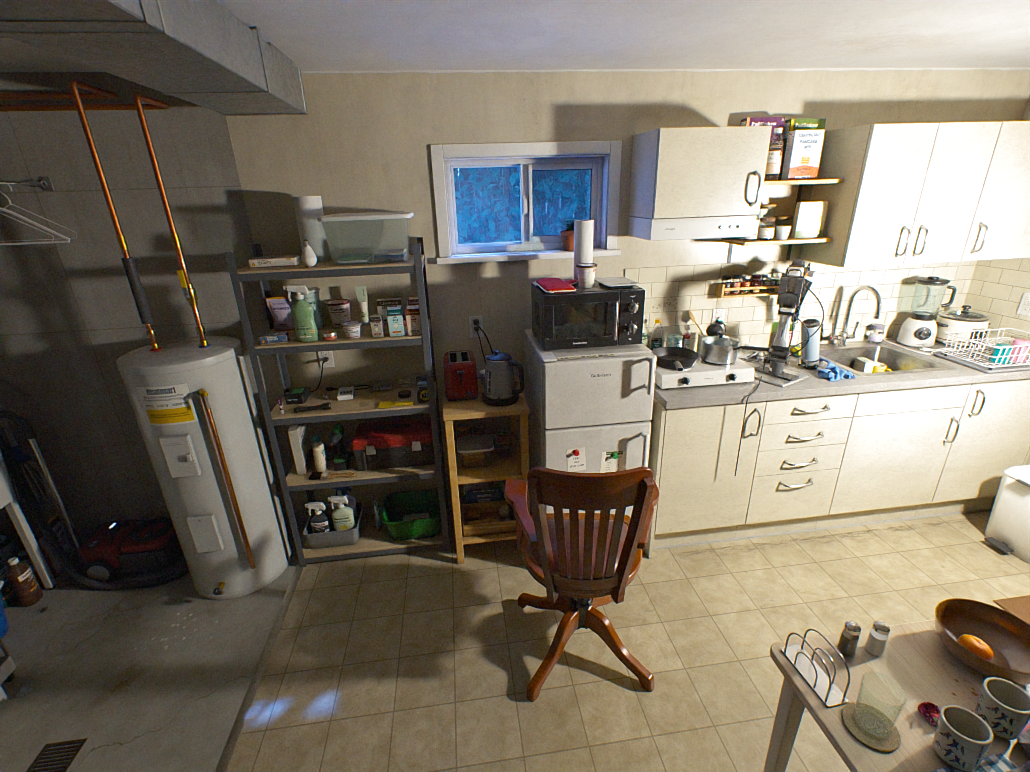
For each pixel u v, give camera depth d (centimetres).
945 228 235.9
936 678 110.7
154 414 199.5
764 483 245.2
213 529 219.8
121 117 203.7
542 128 226.2
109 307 229.5
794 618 216.2
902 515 274.8
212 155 212.8
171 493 215.0
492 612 224.3
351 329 216.6
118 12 88.5
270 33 158.2
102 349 235.9
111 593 242.3
